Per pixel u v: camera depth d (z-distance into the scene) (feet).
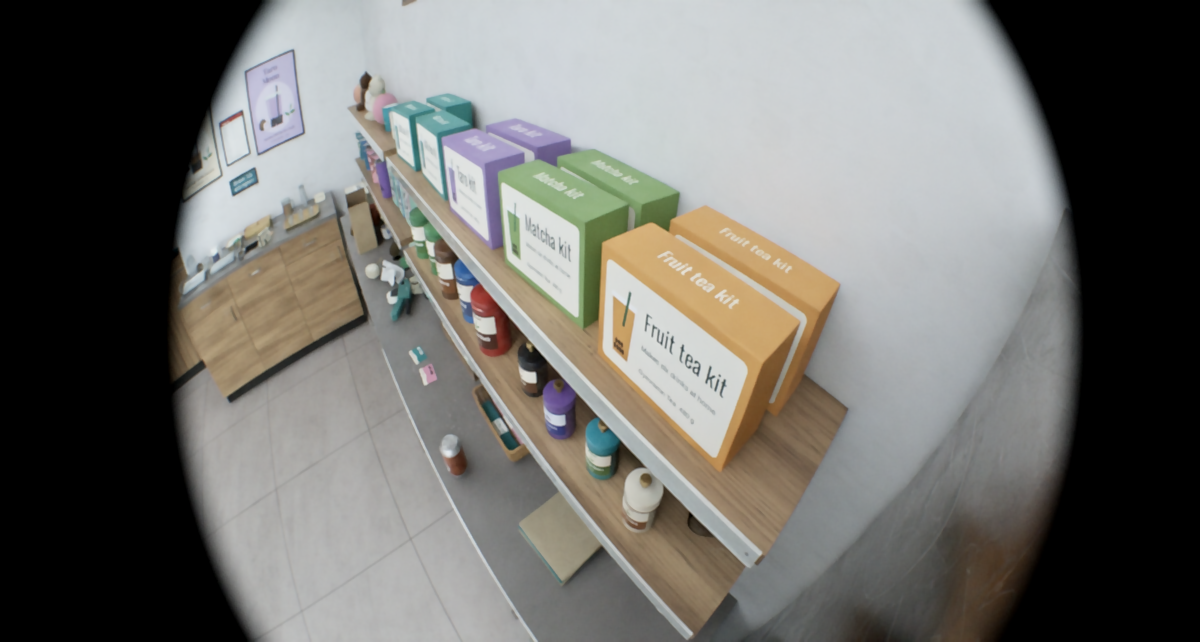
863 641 0.825
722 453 1.303
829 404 1.624
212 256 5.426
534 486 3.568
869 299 1.385
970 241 0.983
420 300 5.363
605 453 2.285
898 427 1.434
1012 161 0.758
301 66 6.031
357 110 5.567
